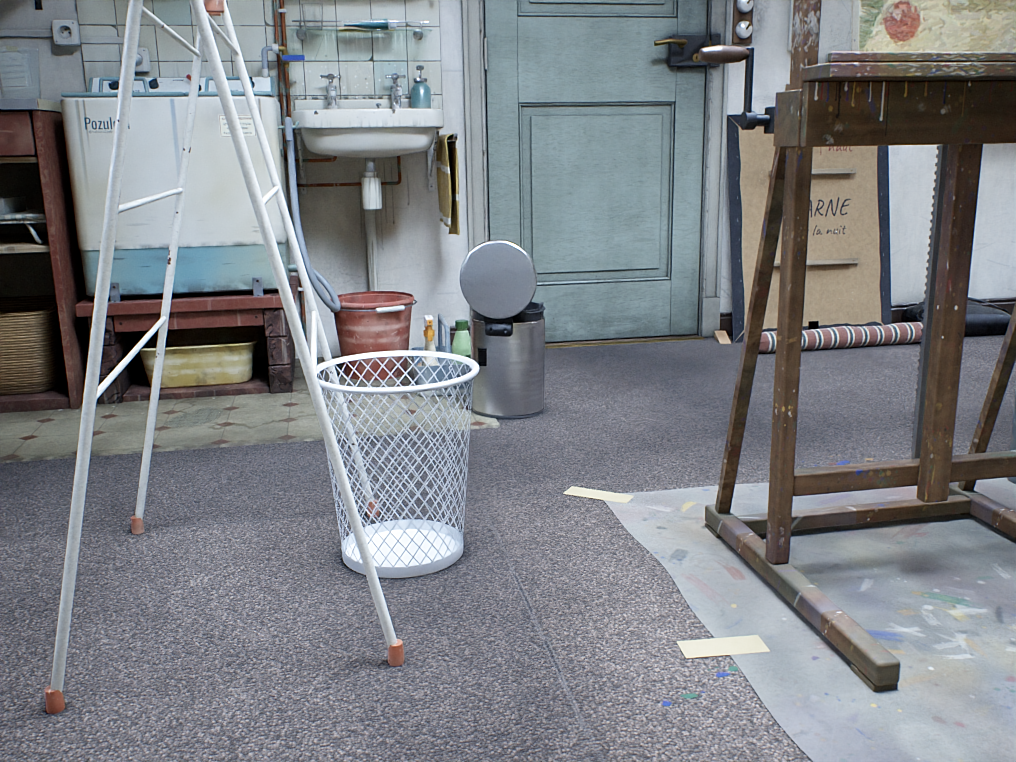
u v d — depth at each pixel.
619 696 1.289
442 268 3.404
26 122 2.549
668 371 3.107
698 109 3.447
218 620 1.516
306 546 1.792
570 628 1.472
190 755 1.179
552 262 3.481
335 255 3.322
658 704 1.269
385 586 1.623
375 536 1.831
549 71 3.316
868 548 1.733
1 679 1.357
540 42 3.287
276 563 1.721
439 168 3.200
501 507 1.968
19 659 1.410
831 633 1.389
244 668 1.375
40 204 3.105
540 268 3.478
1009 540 1.760
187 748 1.193
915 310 3.638
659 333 3.620
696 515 1.900
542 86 3.323
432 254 3.386
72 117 2.635
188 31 3.064
